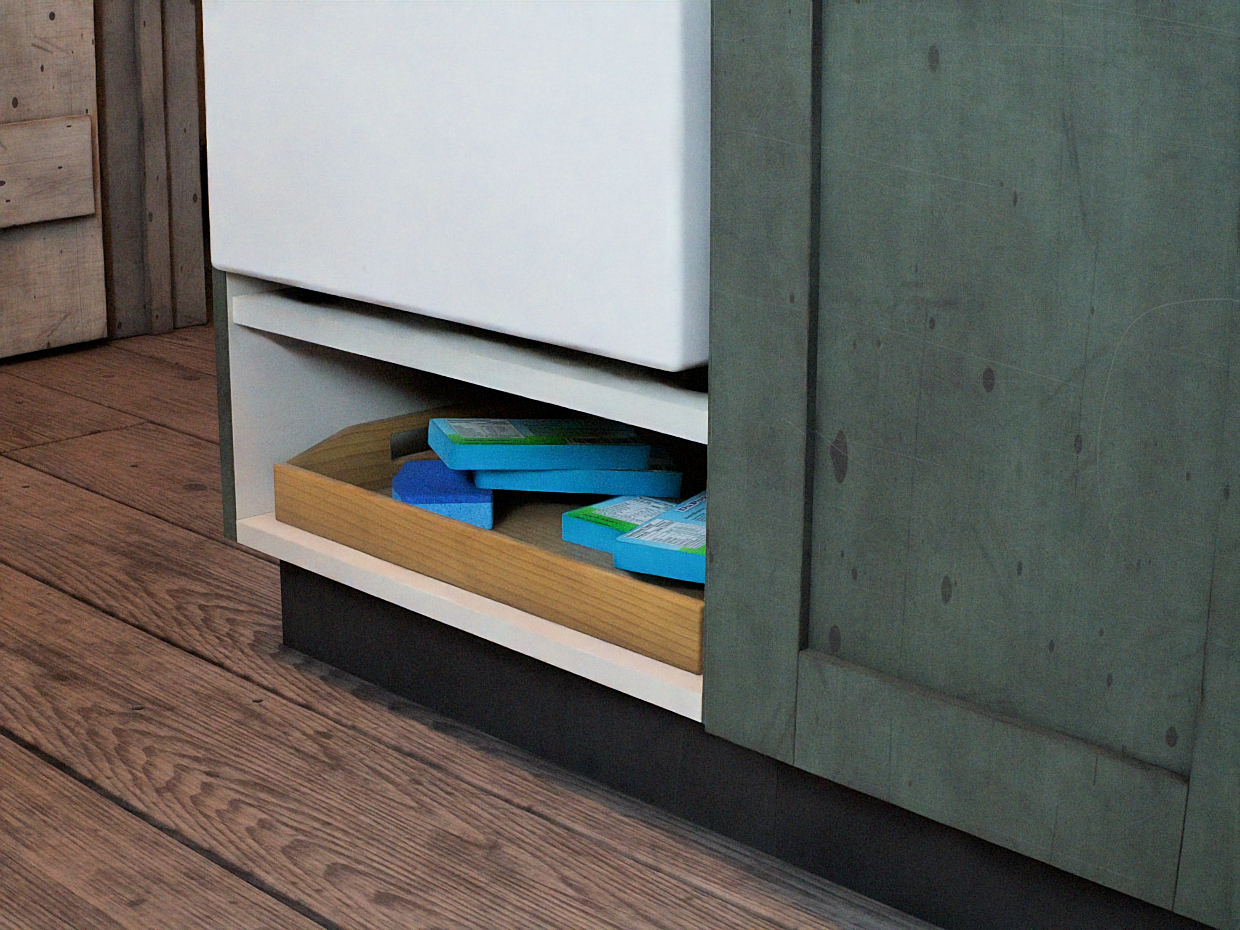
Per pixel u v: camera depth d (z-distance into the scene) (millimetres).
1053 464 1040
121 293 2827
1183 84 933
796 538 1176
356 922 1268
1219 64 915
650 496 1654
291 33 1427
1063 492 1039
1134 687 1028
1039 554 1058
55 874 1333
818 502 1168
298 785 1460
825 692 1183
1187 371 967
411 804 1428
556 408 1782
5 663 1689
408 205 1370
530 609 1426
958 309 1065
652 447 1659
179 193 2847
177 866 1344
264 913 1283
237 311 1591
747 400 1182
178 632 1753
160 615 1794
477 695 1540
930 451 1100
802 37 1093
